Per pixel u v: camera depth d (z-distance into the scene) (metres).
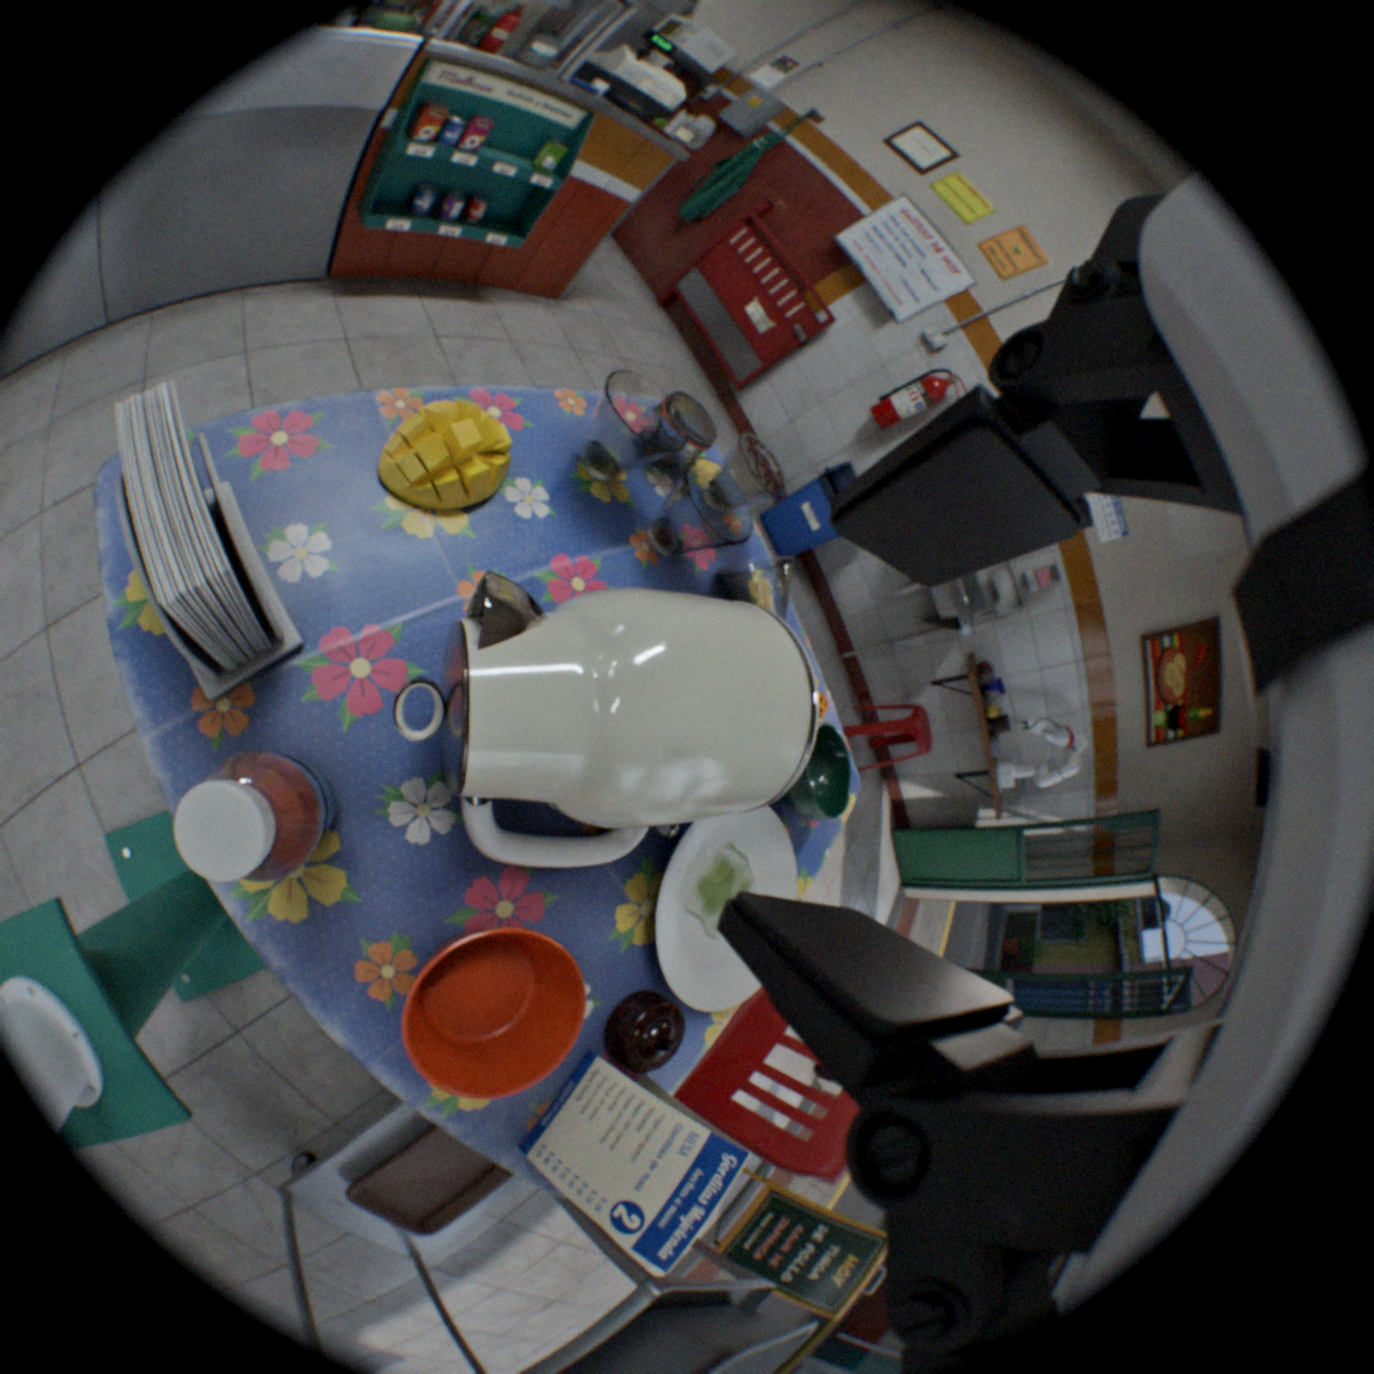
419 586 0.255
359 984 0.177
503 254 1.064
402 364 0.950
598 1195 0.154
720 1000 0.331
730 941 0.056
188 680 0.149
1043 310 0.940
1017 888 1.982
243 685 0.172
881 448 1.801
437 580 0.264
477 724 0.159
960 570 0.069
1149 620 1.198
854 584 2.243
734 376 2.022
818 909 0.064
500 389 0.325
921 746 2.007
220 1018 0.411
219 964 0.451
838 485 1.782
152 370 0.407
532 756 0.174
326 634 0.210
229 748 0.161
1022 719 1.857
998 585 1.702
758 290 1.673
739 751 0.211
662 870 0.343
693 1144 0.175
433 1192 0.438
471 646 0.167
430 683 0.180
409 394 0.264
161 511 0.085
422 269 0.953
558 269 1.265
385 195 0.568
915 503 0.058
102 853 0.334
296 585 0.200
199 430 0.151
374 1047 0.168
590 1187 0.160
